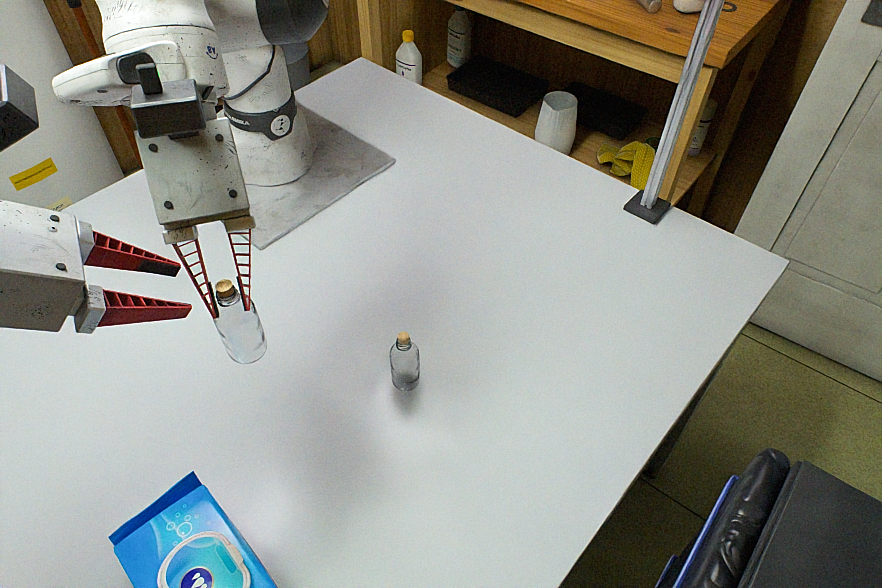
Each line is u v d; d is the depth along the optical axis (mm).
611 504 780
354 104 1360
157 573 660
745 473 653
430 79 2232
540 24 1530
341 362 915
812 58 1711
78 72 471
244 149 1117
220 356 920
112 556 734
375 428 845
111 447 824
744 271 1044
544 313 980
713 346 941
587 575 1437
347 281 1020
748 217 1716
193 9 523
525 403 873
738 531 583
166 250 1062
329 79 1425
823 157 1517
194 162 535
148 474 800
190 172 535
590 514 771
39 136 1508
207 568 660
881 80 1357
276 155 1131
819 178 1551
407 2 2464
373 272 1033
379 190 1171
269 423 848
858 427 1697
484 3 1594
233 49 625
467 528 758
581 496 786
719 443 1659
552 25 1511
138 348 928
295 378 896
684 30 1336
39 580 717
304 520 762
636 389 890
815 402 1745
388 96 1382
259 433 838
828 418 1713
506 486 793
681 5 1370
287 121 1103
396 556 736
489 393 883
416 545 744
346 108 1349
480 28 2320
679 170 1544
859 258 1608
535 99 2115
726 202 2112
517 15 1555
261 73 1023
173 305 531
